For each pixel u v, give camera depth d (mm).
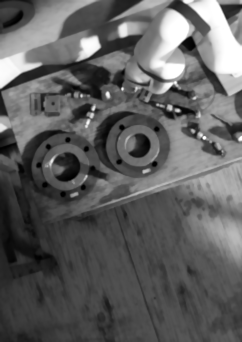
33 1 1119
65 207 1537
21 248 2255
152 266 2207
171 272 2199
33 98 1583
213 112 1542
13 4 1074
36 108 1580
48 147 1563
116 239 2232
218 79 1545
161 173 1530
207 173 1982
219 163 1523
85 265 2227
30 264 1819
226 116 1538
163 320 2177
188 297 2182
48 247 2247
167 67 1242
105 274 2217
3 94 1593
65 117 1570
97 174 1527
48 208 1540
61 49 1473
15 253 2254
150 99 1559
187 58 1567
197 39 1156
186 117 1545
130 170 1522
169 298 2186
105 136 1555
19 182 2097
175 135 1541
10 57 1494
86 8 1231
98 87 1554
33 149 1565
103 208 1993
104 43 1617
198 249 2203
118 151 1529
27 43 1310
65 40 1422
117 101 1566
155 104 1556
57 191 1529
